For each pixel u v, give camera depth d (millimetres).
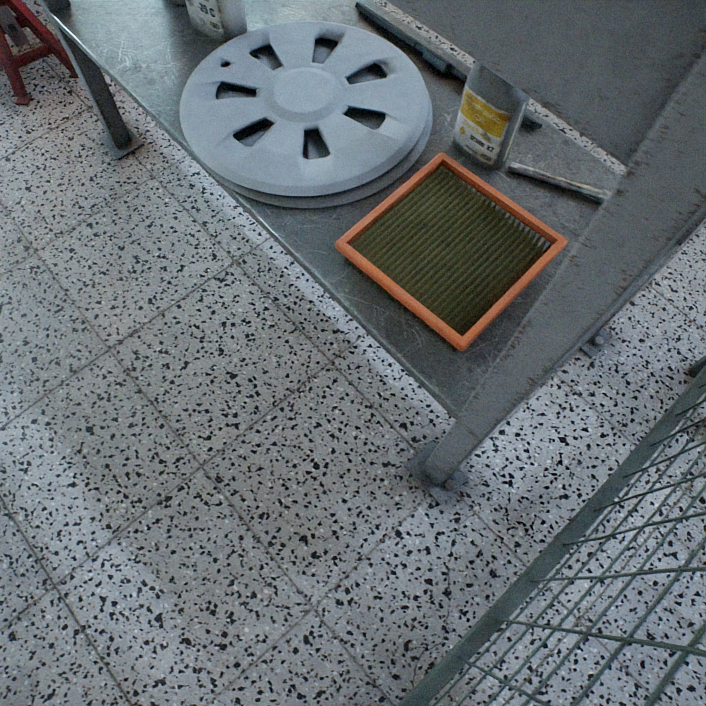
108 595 824
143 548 853
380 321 660
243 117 763
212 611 817
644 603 823
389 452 919
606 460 916
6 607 813
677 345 1005
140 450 918
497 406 519
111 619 810
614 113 252
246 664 788
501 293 639
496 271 654
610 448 924
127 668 783
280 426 936
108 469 904
